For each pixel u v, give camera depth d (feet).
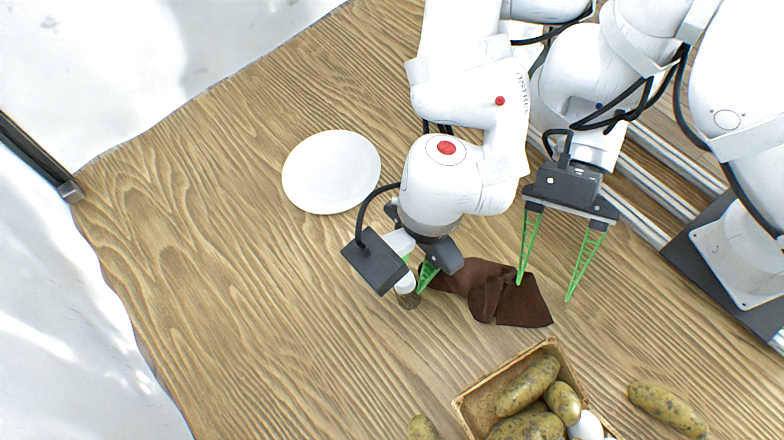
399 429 2.482
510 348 2.606
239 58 3.638
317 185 3.146
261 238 3.042
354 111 3.412
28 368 1.642
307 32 3.800
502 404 2.282
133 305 2.924
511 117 1.893
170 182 3.296
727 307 2.503
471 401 2.393
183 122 3.519
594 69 2.009
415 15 3.769
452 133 2.158
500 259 2.832
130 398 2.193
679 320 2.584
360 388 2.589
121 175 3.363
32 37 2.754
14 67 2.809
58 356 1.887
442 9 1.854
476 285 2.750
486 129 2.000
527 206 2.433
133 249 3.095
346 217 3.049
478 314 2.680
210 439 2.546
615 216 2.288
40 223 2.634
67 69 2.966
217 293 2.907
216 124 3.480
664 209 2.870
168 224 3.152
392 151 3.234
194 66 3.479
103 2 2.858
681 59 1.875
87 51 2.956
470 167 1.917
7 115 2.894
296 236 3.024
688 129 1.729
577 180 2.063
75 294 2.441
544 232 2.879
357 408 2.546
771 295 2.487
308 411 2.563
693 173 2.879
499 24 2.988
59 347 1.963
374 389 2.580
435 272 2.377
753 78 1.428
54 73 2.949
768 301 2.496
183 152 3.398
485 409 2.403
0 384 1.454
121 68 3.150
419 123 3.313
